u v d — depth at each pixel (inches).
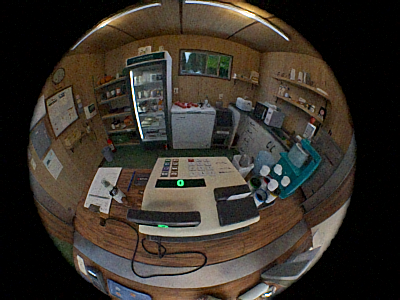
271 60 33.95
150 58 32.01
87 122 42.50
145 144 71.80
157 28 21.41
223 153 80.87
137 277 4.89
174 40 37.50
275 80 40.68
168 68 43.24
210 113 61.30
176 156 75.73
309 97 19.88
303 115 28.37
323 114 13.03
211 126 68.17
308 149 10.44
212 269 7.50
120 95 51.04
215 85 66.42
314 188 11.01
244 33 20.35
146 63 33.59
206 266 7.98
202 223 7.69
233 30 20.84
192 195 9.83
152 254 8.82
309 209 10.07
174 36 34.64
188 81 63.56
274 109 42.80
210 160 16.29
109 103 62.74
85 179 41.69
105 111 61.22
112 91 47.62
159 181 11.18
